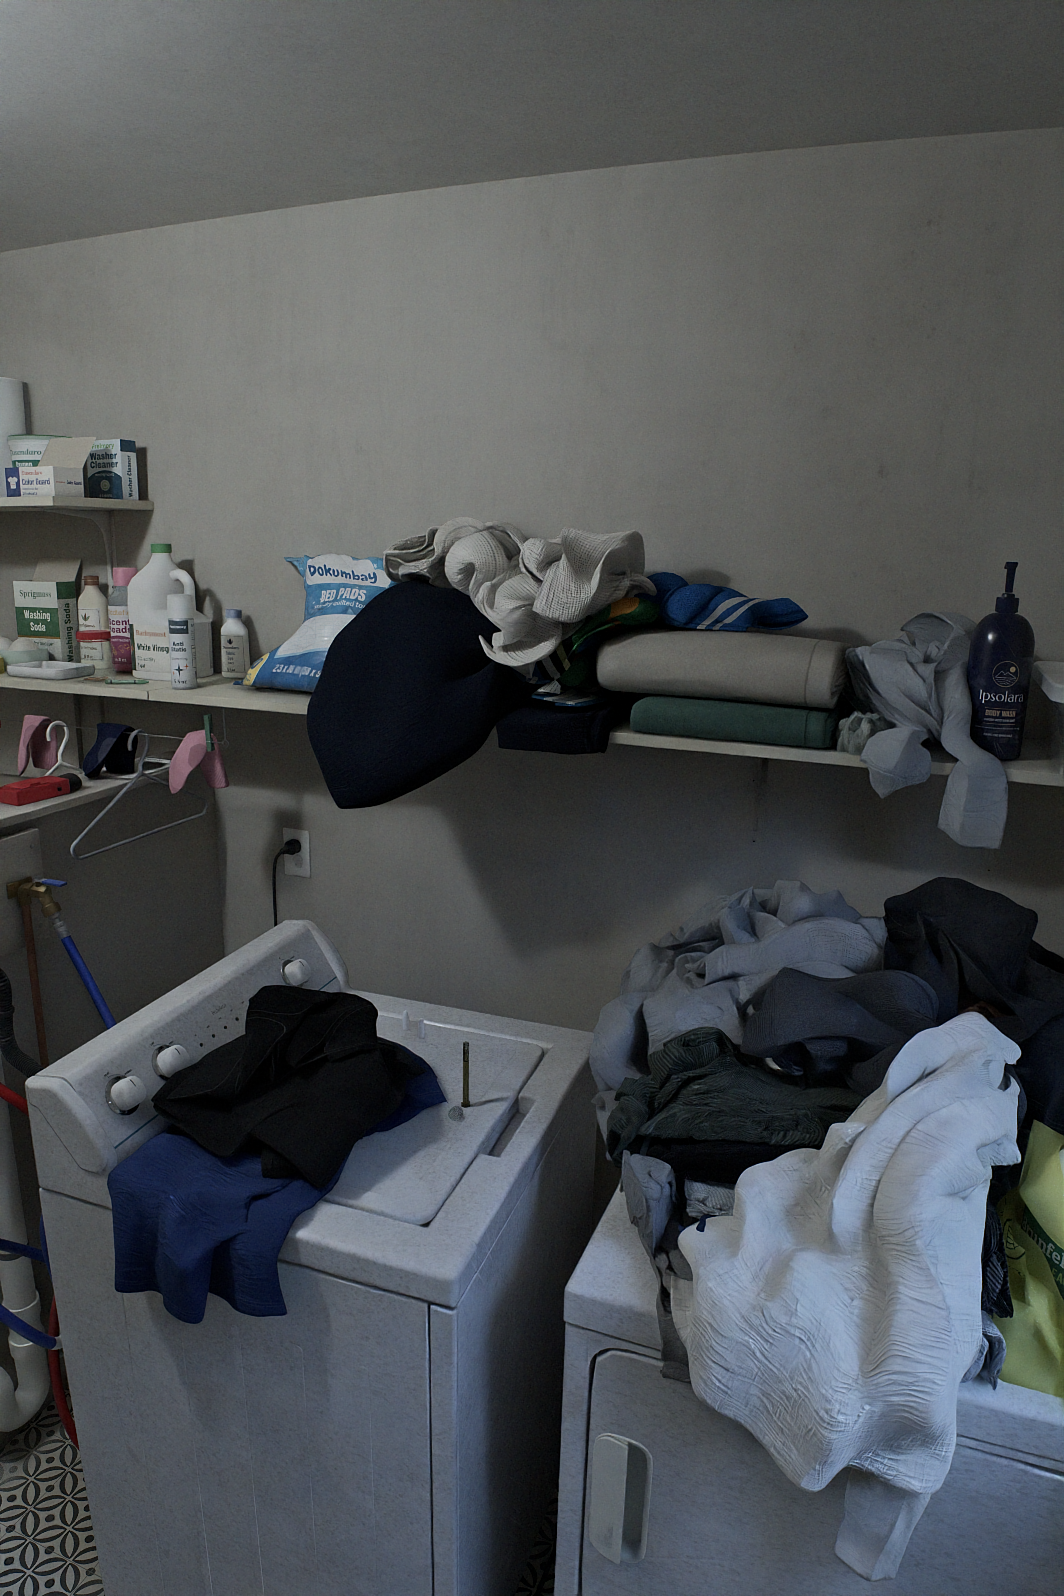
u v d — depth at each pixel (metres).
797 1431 1.001
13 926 1.849
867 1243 1.053
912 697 1.510
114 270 2.171
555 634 1.665
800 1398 0.998
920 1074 1.182
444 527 1.835
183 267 2.105
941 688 1.510
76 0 1.178
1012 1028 1.292
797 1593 1.174
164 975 2.288
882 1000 1.314
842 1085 1.297
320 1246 1.265
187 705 2.360
